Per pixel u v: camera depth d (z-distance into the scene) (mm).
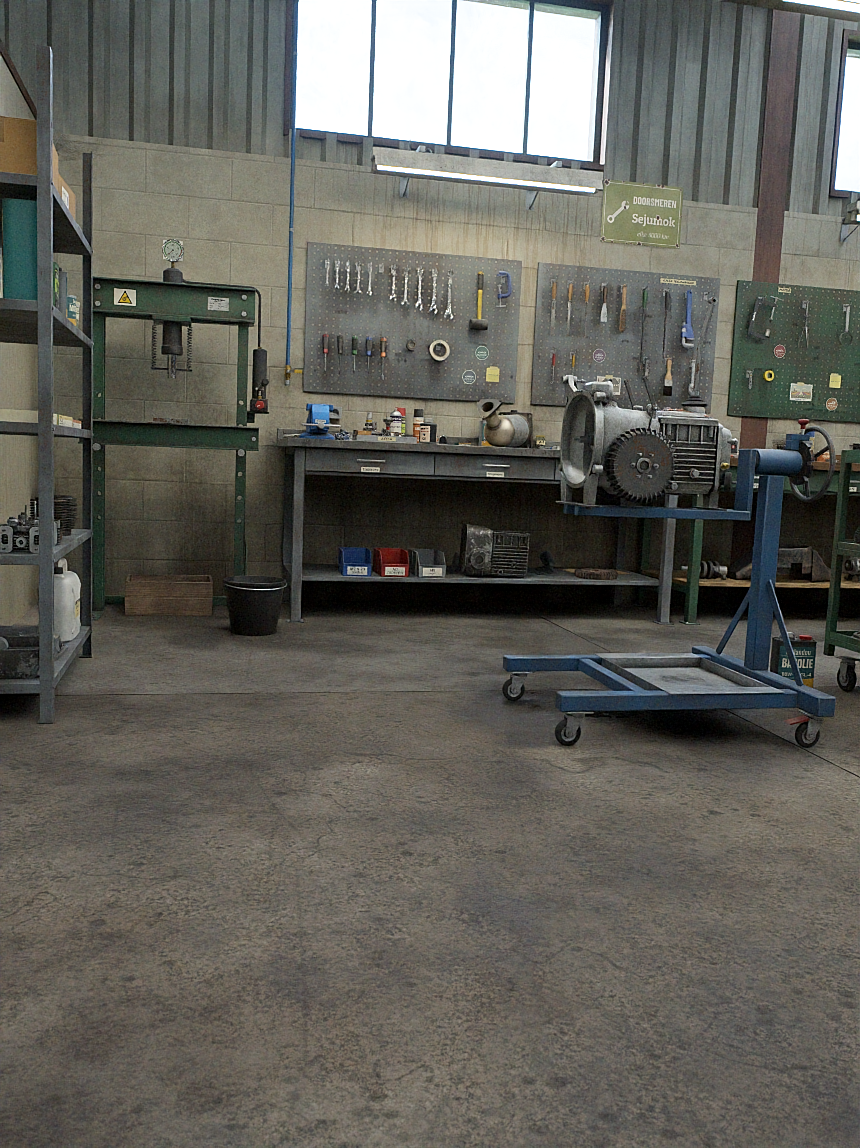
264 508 5487
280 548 5534
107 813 2218
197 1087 1277
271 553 5526
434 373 5579
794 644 3679
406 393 5559
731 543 6132
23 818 2168
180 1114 1224
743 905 1882
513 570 5148
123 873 1909
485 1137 1205
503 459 4979
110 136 5112
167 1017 1431
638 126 5682
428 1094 1282
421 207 5469
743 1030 1460
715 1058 1387
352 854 2046
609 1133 1222
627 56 5644
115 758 2612
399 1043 1391
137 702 3197
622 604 5928
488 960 1634
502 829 2221
